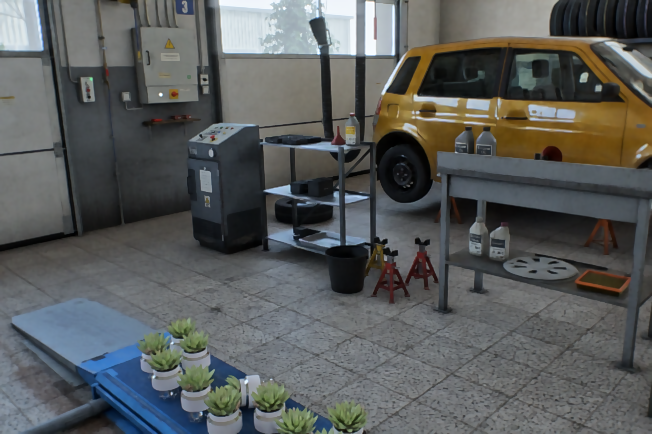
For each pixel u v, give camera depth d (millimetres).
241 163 4466
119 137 5396
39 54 4729
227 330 3169
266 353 2896
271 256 4450
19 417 2395
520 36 4797
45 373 2750
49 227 4997
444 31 8805
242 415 2140
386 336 3051
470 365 2729
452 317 3267
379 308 3416
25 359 2894
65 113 4910
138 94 5453
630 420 2274
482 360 2773
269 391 1978
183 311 3442
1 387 2634
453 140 5030
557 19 6957
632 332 2612
